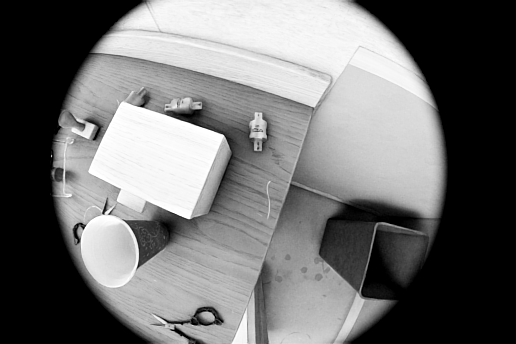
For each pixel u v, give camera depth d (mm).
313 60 232
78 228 277
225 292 257
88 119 316
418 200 572
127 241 239
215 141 211
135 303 253
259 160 293
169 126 215
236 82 319
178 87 321
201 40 258
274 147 297
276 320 1026
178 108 286
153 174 205
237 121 306
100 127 311
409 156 349
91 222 172
